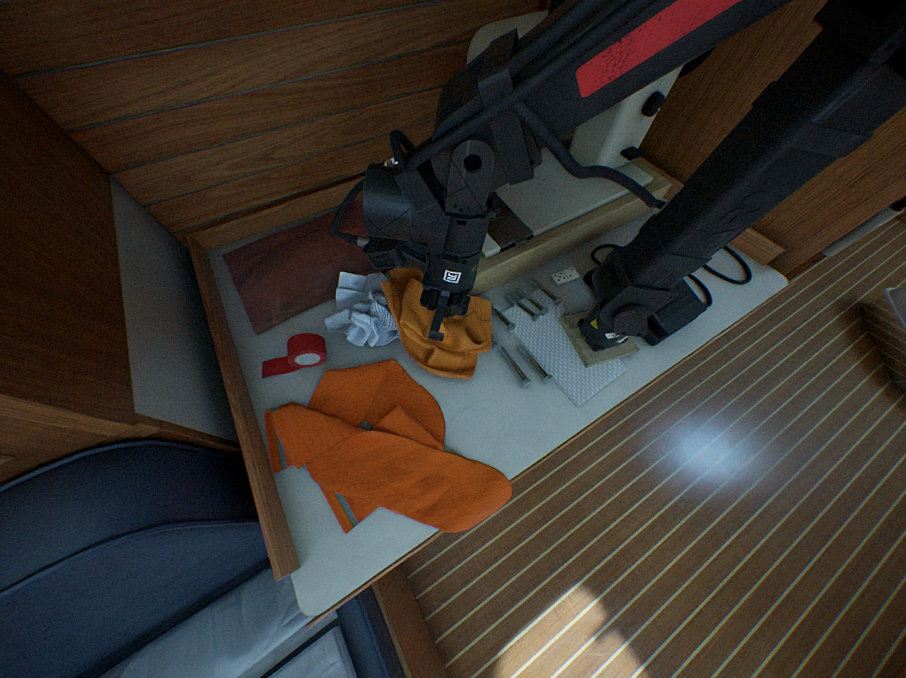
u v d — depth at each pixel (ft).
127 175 1.458
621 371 1.453
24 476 0.781
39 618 0.801
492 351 1.508
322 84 1.578
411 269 1.575
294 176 1.846
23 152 0.980
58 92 1.179
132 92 1.272
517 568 3.044
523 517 3.258
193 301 1.585
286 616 1.570
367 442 1.276
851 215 1.483
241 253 1.773
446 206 0.776
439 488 1.200
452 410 1.361
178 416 1.048
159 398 1.005
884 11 0.543
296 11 1.337
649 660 2.732
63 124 1.243
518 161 0.669
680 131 1.918
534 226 1.592
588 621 2.855
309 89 1.566
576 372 1.447
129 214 1.412
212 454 1.149
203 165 1.578
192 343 1.370
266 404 1.366
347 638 1.681
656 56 0.524
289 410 1.304
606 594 2.953
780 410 3.860
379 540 1.122
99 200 1.242
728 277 1.757
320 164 1.870
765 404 3.896
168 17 1.177
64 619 0.886
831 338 4.384
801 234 1.661
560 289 1.701
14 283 0.739
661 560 3.089
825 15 0.571
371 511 1.162
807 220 1.618
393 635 1.930
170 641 1.594
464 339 1.392
